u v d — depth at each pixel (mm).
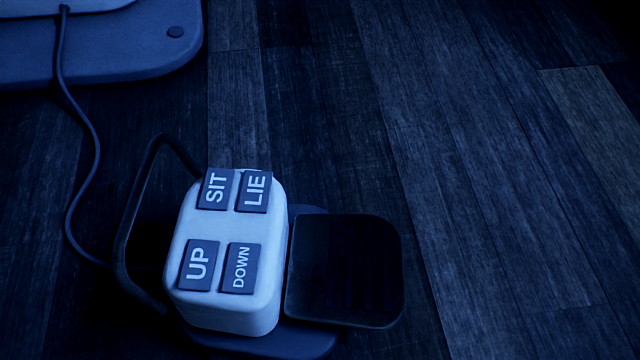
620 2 884
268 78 760
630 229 609
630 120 716
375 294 491
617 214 622
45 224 605
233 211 470
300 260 512
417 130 701
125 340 523
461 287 562
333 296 490
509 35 826
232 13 853
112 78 735
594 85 758
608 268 578
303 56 790
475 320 540
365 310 480
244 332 474
